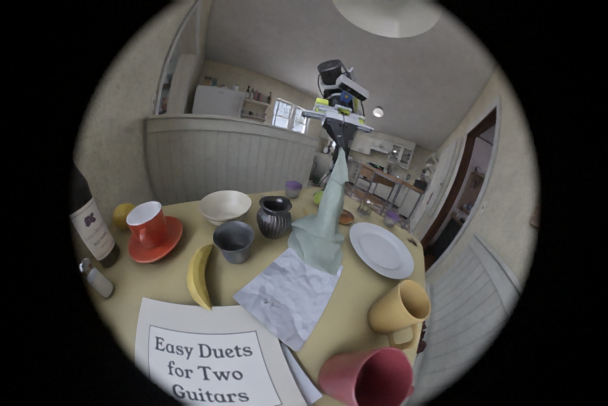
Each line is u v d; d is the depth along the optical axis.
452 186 0.875
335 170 0.264
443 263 0.509
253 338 0.091
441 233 1.332
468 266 0.224
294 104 2.522
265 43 0.782
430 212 1.266
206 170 0.604
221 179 0.701
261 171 0.890
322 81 0.231
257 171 0.867
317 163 3.845
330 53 0.905
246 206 0.334
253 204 0.429
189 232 0.223
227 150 0.645
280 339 0.100
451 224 1.133
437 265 0.571
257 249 0.260
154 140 0.297
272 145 0.845
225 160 0.665
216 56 0.855
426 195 2.093
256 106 2.015
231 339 0.078
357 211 0.596
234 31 0.458
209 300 0.113
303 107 2.720
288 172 1.075
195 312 0.086
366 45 0.586
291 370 0.062
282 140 0.878
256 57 1.092
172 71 0.575
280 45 0.840
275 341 0.095
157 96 0.228
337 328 0.133
